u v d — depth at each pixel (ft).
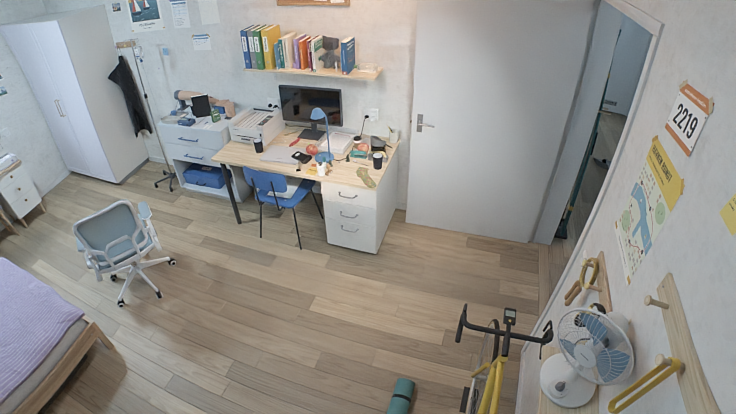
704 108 2.513
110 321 8.458
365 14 8.384
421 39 7.796
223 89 11.055
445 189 10.083
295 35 9.057
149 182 13.227
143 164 14.133
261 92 10.702
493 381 5.177
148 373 7.437
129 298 9.077
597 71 7.095
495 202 9.864
